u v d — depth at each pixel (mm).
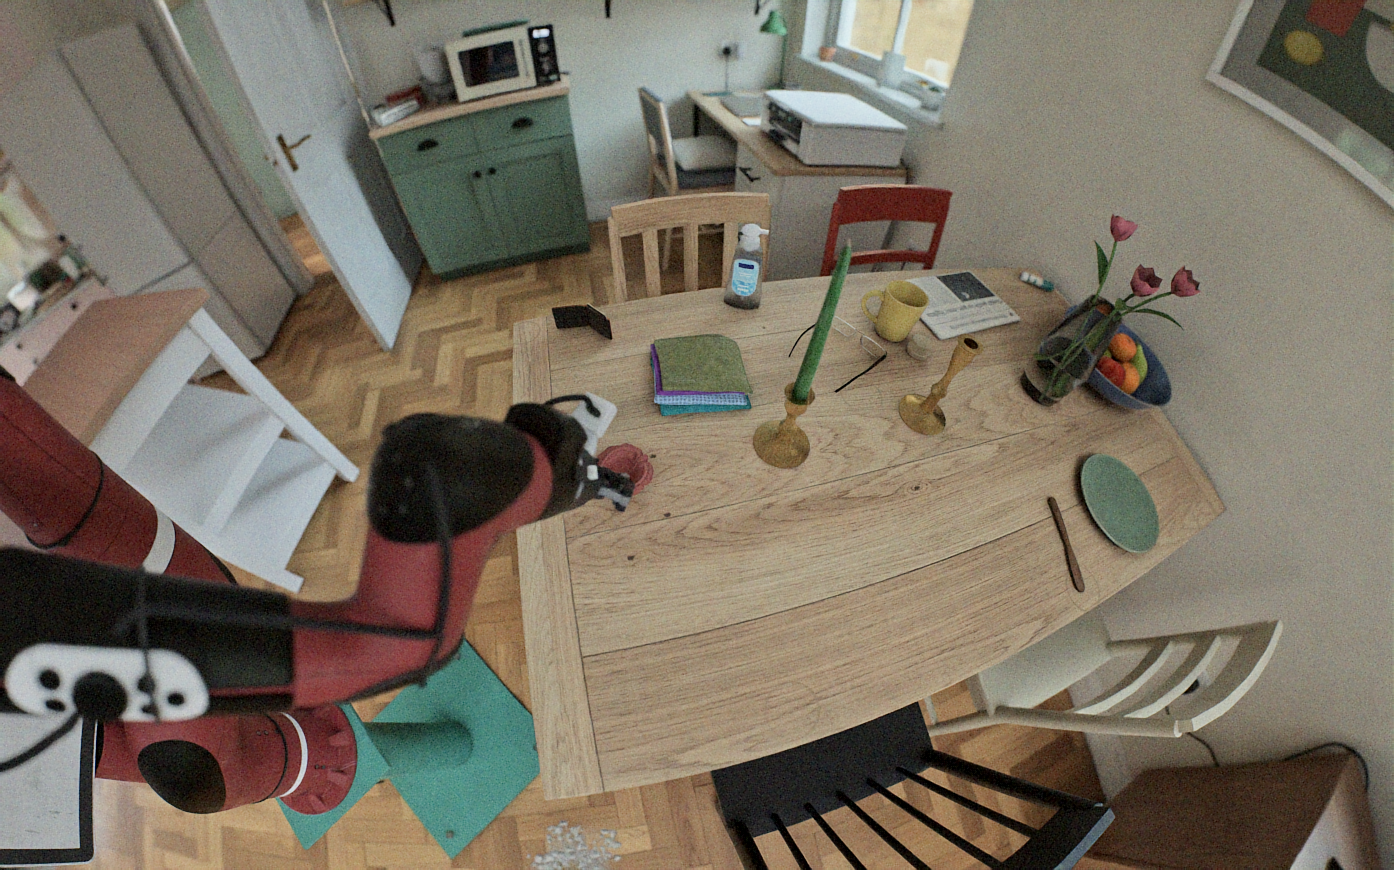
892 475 610
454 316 2017
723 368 690
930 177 1254
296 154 1149
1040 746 909
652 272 1023
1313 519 337
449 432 248
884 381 713
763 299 839
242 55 779
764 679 467
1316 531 330
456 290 2143
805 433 657
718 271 2130
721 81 1898
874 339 772
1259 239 371
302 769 448
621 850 873
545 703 458
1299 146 231
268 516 1240
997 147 944
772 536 567
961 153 1083
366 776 519
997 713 632
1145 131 523
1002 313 813
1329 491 305
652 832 899
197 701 147
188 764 248
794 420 585
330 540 1364
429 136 1515
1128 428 642
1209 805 379
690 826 905
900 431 654
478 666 1133
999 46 778
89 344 730
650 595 529
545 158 1748
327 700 214
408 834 866
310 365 1897
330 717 558
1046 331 797
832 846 849
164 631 143
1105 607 876
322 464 1356
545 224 2031
